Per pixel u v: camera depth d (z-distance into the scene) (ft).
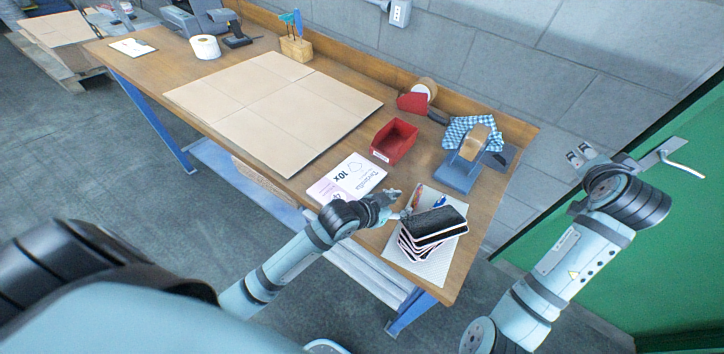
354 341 4.261
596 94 2.589
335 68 4.044
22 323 0.426
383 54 3.705
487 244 5.046
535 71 2.765
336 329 4.341
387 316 4.550
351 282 4.850
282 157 2.707
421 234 1.993
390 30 3.415
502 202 4.164
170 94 3.182
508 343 1.242
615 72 2.405
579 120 2.818
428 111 3.363
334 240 1.554
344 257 2.920
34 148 5.981
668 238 3.311
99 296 0.363
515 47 2.733
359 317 4.493
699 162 2.670
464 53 3.064
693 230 3.092
